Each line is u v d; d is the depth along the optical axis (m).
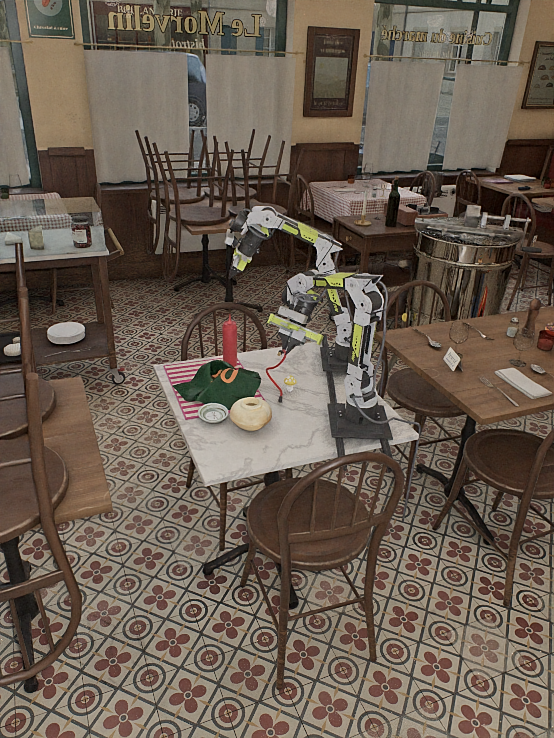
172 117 4.561
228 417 1.906
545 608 2.217
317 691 1.895
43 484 1.362
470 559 2.415
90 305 4.518
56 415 1.876
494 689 1.926
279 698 1.870
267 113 4.759
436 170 5.894
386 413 1.966
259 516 1.927
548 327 2.574
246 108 4.678
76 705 1.824
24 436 1.772
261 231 1.996
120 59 4.243
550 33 5.521
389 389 2.686
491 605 2.219
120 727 1.771
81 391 2.008
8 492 1.504
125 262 4.978
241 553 2.298
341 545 1.830
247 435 1.823
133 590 2.211
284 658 1.866
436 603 2.216
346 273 1.764
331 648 2.032
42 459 1.329
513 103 5.601
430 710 1.856
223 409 1.911
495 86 5.472
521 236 3.064
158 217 4.356
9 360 3.241
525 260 4.614
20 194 4.410
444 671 1.975
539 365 2.316
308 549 1.810
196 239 5.024
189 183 4.623
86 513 1.518
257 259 5.416
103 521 2.518
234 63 4.554
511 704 1.884
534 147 6.050
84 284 4.891
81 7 4.168
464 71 5.290
